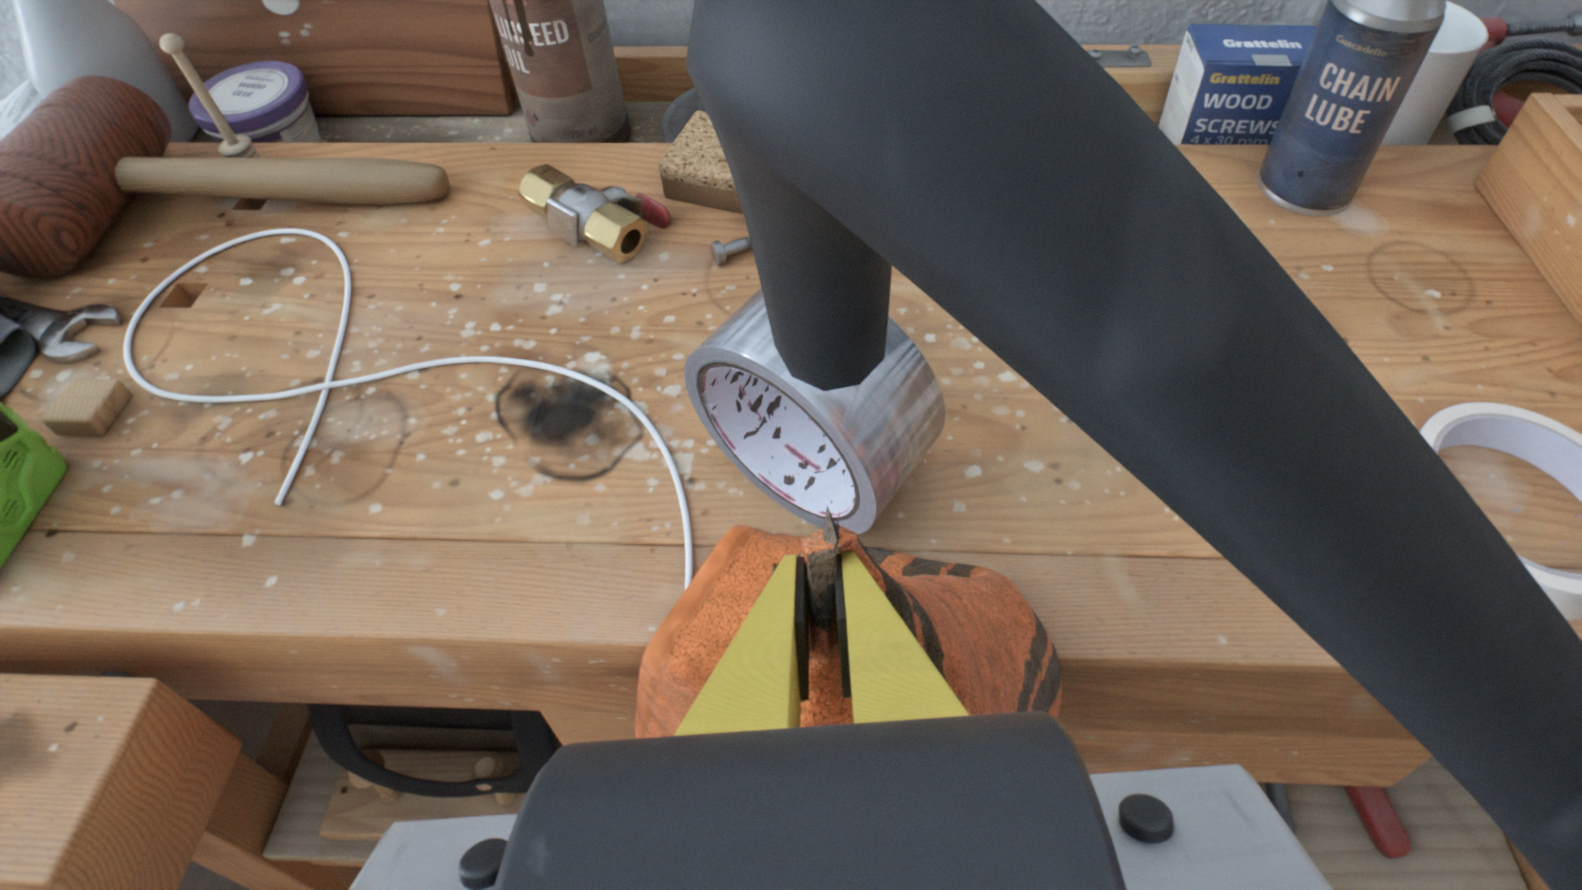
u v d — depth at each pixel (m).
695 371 0.402
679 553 0.414
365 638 0.391
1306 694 0.391
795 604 0.204
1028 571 0.403
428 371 0.494
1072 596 0.394
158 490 0.446
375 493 0.441
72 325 0.518
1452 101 0.650
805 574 0.227
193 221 0.590
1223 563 0.403
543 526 0.425
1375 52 0.483
